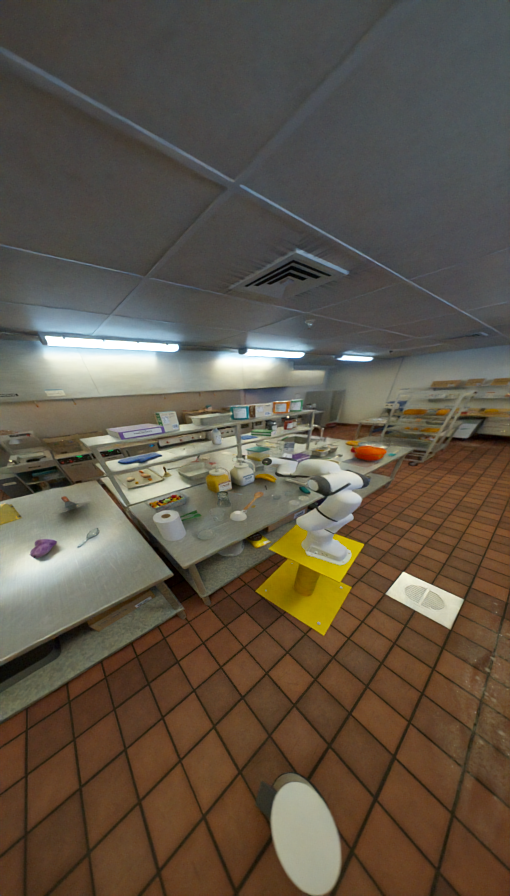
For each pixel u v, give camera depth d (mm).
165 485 1842
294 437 3407
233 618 1339
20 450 3197
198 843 679
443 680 1013
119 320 1590
